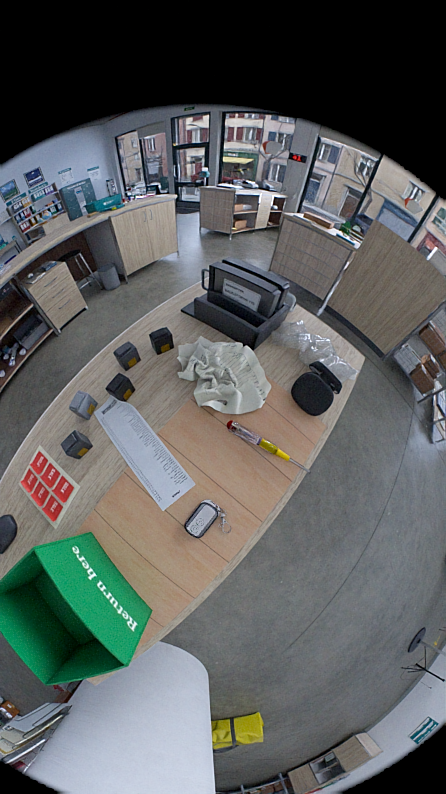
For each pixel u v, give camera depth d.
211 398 0.356
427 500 1.252
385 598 1.095
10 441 1.330
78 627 0.277
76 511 0.326
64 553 0.215
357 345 1.541
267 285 0.279
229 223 1.645
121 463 0.342
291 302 0.366
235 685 0.989
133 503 0.329
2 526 0.285
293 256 1.267
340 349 0.397
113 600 0.233
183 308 0.399
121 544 0.317
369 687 0.817
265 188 1.161
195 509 0.322
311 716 0.801
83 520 0.324
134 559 0.313
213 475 0.339
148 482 0.335
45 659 0.171
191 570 0.311
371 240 0.553
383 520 1.232
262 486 0.336
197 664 0.993
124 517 0.325
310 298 1.651
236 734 0.637
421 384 1.270
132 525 0.323
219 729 0.713
